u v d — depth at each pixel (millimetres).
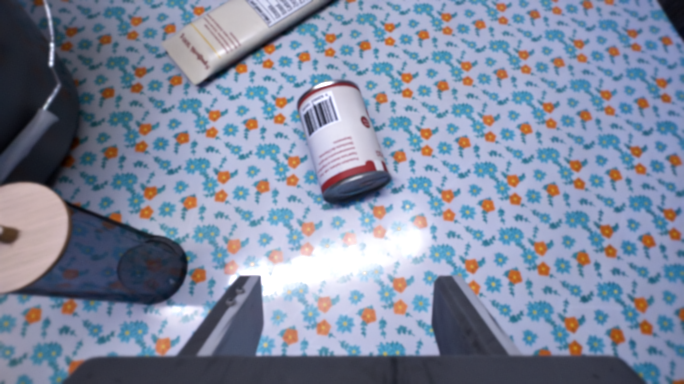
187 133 446
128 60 476
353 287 394
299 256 403
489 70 489
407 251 409
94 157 432
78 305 380
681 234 425
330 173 367
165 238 404
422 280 399
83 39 484
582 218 428
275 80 473
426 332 382
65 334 371
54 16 494
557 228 423
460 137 456
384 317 386
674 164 454
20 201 227
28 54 338
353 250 407
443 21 513
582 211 430
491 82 483
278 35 496
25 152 337
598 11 528
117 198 417
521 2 528
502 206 429
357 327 382
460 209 426
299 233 411
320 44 494
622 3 534
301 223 415
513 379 59
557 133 462
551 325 389
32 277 213
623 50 507
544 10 525
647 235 424
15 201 226
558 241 418
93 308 379
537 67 493
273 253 403
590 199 436
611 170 448
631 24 522
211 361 62
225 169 432
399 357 64
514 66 493
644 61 502
